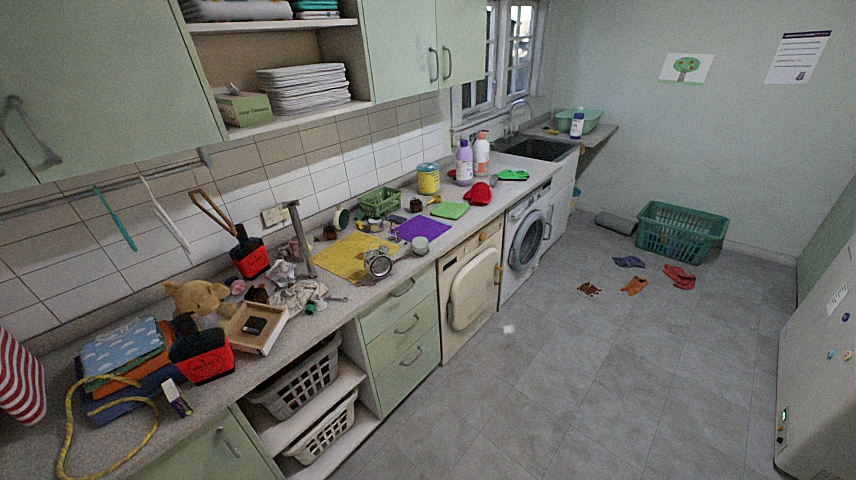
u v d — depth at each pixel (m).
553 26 2.831
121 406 0.884
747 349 1.983
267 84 1.160
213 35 1.133
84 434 0.846
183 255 1.298
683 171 2.793
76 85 0.739
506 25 2.344
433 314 1.684
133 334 0.979
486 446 1.614
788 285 2.416
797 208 2.423
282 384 1.141
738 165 2.540
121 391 0.917
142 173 1.124
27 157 0.720
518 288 2.568
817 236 2.319
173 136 0.896
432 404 1.812
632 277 2.595
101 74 0.761
